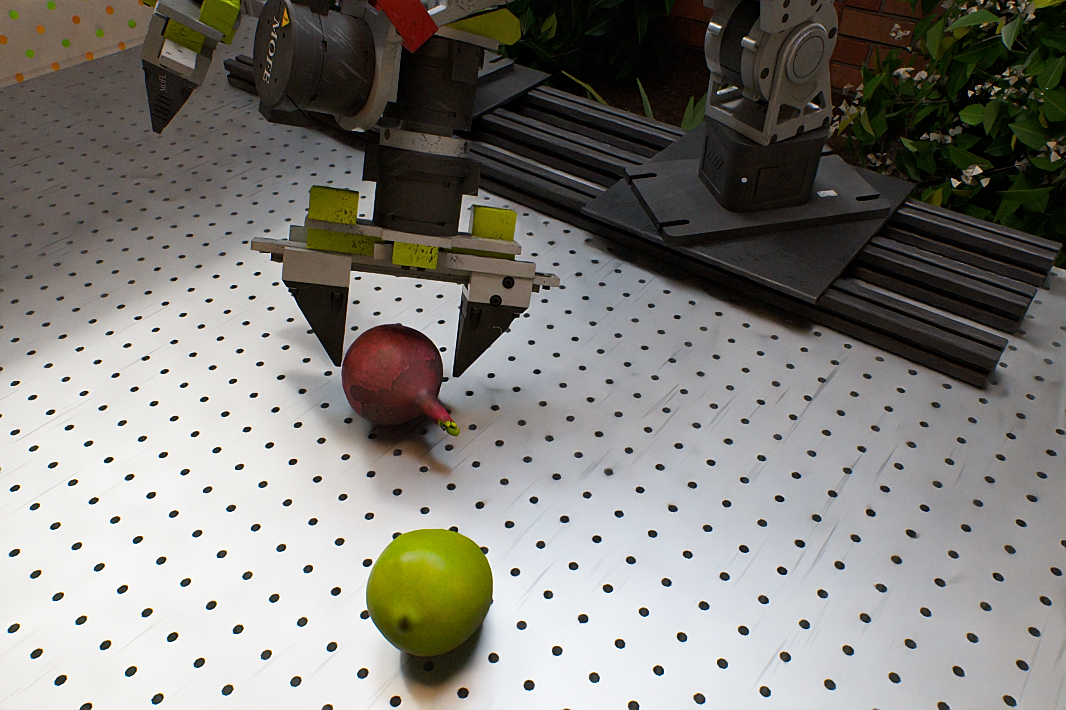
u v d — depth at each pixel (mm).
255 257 765
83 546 522
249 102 1021
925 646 468
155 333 681
